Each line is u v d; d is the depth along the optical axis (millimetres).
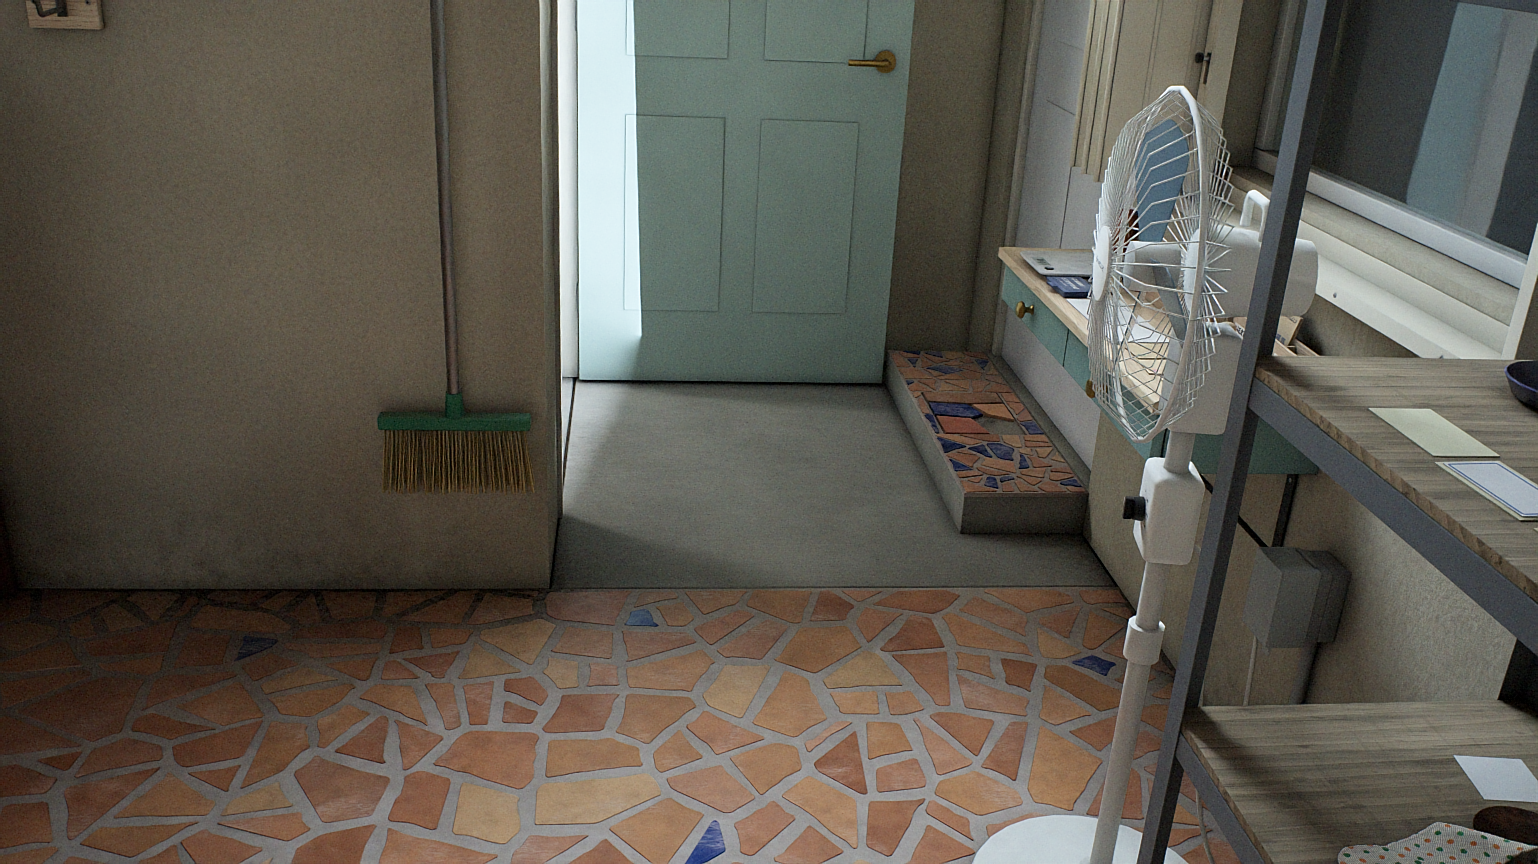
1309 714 1477
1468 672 1638
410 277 2429
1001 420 3446
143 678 2338
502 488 2613
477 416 2479
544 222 2461
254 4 2218
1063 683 2470
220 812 2016
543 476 2611
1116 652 2582
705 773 2167
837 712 2350
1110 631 2656
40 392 2448
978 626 2652
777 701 2371
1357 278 1877
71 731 2181
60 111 2256
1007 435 3324
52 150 2280
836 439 3529
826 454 3432
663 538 2945
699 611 2657
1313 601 1919
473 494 2612
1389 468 1058
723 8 3451
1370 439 1115
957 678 2471
